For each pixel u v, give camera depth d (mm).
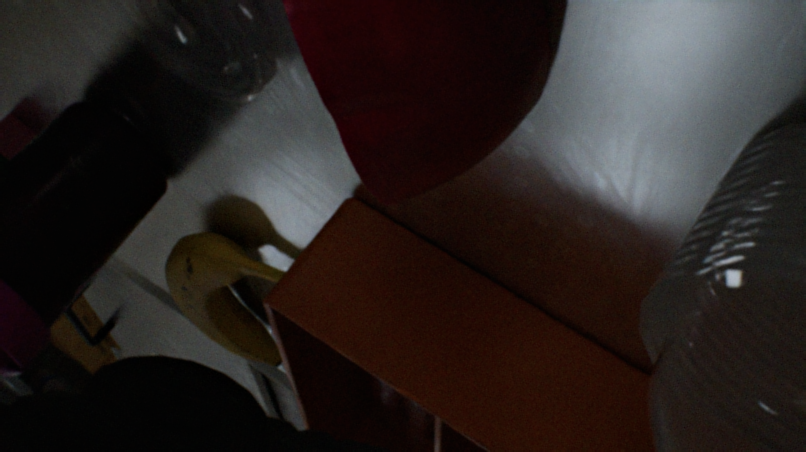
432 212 400
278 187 480
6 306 494
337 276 414
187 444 73
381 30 240
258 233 551
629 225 320
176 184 573
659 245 319
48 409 71
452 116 265
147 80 478
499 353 396
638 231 320
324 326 403
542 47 273
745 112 250
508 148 329
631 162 294
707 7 231
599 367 392
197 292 603
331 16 237
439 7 242
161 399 76
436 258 416
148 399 76
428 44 246
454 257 419
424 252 418
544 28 269
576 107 290
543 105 299
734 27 231
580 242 347
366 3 237
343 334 402
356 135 260
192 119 481
